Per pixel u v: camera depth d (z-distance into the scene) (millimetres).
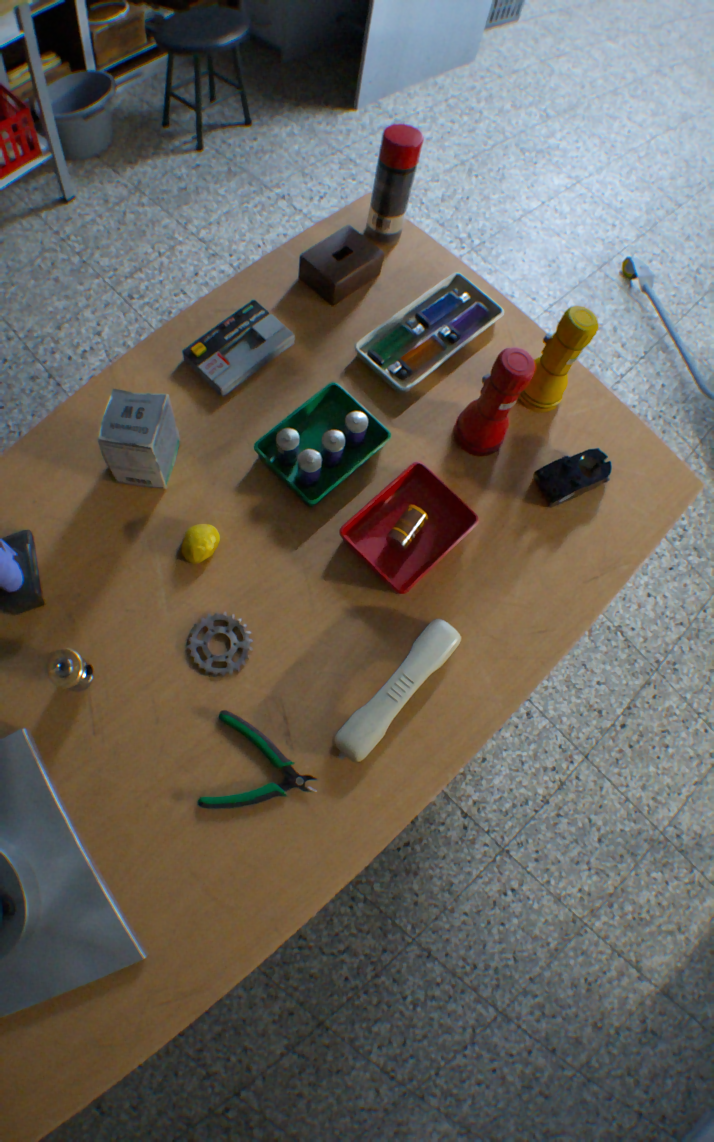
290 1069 1380
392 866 1557
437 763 771
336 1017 1435
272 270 923
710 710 1755
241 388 866
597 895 1587
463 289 945
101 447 721
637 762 1693
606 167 2294
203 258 1944
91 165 2016
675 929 1580
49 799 687
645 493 898
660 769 1695
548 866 1596
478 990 1490
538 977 1514
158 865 702
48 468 807
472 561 841
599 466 868
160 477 779
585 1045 1469
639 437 921
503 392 756
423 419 884
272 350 864
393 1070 1408
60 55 1940
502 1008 1482
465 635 815
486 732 787
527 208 2160
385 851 1565
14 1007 609
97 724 735
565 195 2208
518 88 2382
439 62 2264
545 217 2159
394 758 767
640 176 2310
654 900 1597
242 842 721
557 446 899
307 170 2093
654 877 1614
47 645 750
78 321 1839
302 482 827
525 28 2561
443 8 1966
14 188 1960
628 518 884
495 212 2134
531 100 2366
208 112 2140
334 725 769
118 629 767
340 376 887
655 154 2374
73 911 656
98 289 1875
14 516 785
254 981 1438
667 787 1684
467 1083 1413
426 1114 1377
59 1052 616
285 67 2261
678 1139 1392
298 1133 1326
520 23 2572
